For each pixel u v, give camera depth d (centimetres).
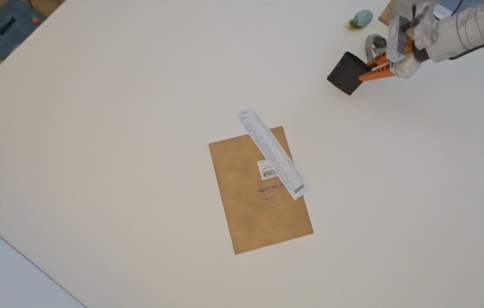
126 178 73.0
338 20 84.0
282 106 78.0
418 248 71.2
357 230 71.7
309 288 68.7
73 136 74.9
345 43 82.5
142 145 74.9
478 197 74.2
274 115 77.4
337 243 71.0
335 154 75.6
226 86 78.8
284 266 69.6
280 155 74.8
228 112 77.3
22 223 70.1
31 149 73.9
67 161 73.5
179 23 82.5
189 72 79.4
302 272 69.4
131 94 77.7
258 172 73.7
